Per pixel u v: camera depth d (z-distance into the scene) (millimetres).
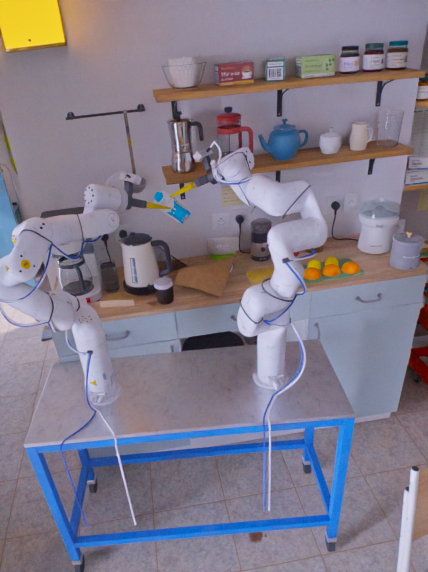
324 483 1909
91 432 1482
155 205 1617
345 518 1996
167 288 1805
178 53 1759
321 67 1732
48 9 1553
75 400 1619
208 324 1910
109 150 1912
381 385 2252
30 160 1889
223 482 2200
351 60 1731
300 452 2313
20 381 2981
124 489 2214
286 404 1515
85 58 1722
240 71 1702
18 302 1327
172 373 1698
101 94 1797
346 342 2072
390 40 1834
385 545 1878
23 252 1258
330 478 2172
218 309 1877
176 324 1910
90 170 1944
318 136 2005
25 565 1933
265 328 1438
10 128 1814
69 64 1725
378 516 1990
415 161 2197
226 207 2115
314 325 1990
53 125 1831
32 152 1874
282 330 1473
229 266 1955
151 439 1482
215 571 1850
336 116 1970
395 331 2079
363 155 1870
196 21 1709
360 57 1855
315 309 1949
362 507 2033
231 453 2106
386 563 1815
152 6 1662
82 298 1879
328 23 1772
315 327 2001
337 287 1892
